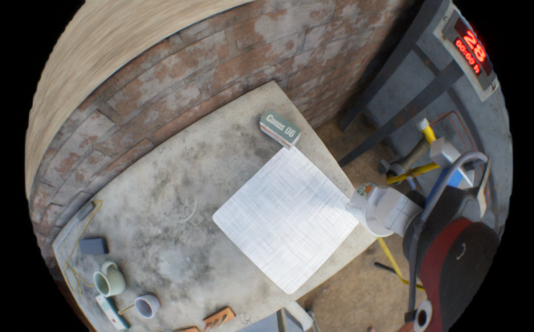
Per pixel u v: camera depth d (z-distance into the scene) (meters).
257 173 0.499
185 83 0.398
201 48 0.336
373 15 0.500
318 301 1.153
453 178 0.172
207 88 0.458
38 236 0.261
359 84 1.121
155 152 0.512
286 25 0.400
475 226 0.090
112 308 0.355
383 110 0.969
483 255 0.057
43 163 0.220
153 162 0.505
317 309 1.136
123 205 0.470
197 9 0.234
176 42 0.292
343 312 1.123
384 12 0.504
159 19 0.210
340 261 0.447
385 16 0.529
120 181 0.488
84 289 0.376
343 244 0.458
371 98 0.999
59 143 0.248
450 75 0.275
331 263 0.446
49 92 0.136
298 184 0.493
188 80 0.396
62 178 0.317
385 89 0.871
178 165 0.504
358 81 1.064
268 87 0.568
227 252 0.451
